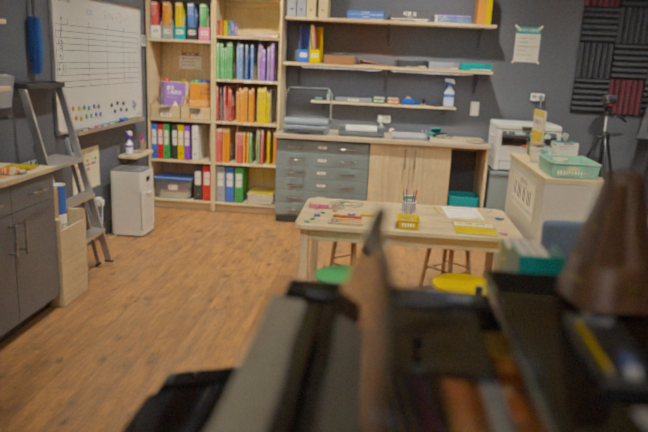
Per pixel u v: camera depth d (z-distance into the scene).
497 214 3.814
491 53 5.679
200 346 3.172
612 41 5.535
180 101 5.895
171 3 5.611
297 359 0.905
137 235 4.989
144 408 1.192
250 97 5.662
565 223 2.139
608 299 0.986
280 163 5.514
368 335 0.430
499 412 0.847
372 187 5.493
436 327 1.074
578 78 5.642
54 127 4.140
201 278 4.134
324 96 5.899
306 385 0.806
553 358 0.840
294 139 5.470
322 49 5.713
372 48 5.759
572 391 0.755
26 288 3.185
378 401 0.319
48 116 4.056
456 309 1.173
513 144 5.508
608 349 0.868
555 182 3.096
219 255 4.625
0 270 2.951
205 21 5.555
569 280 1.048
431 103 5.829
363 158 5.440
